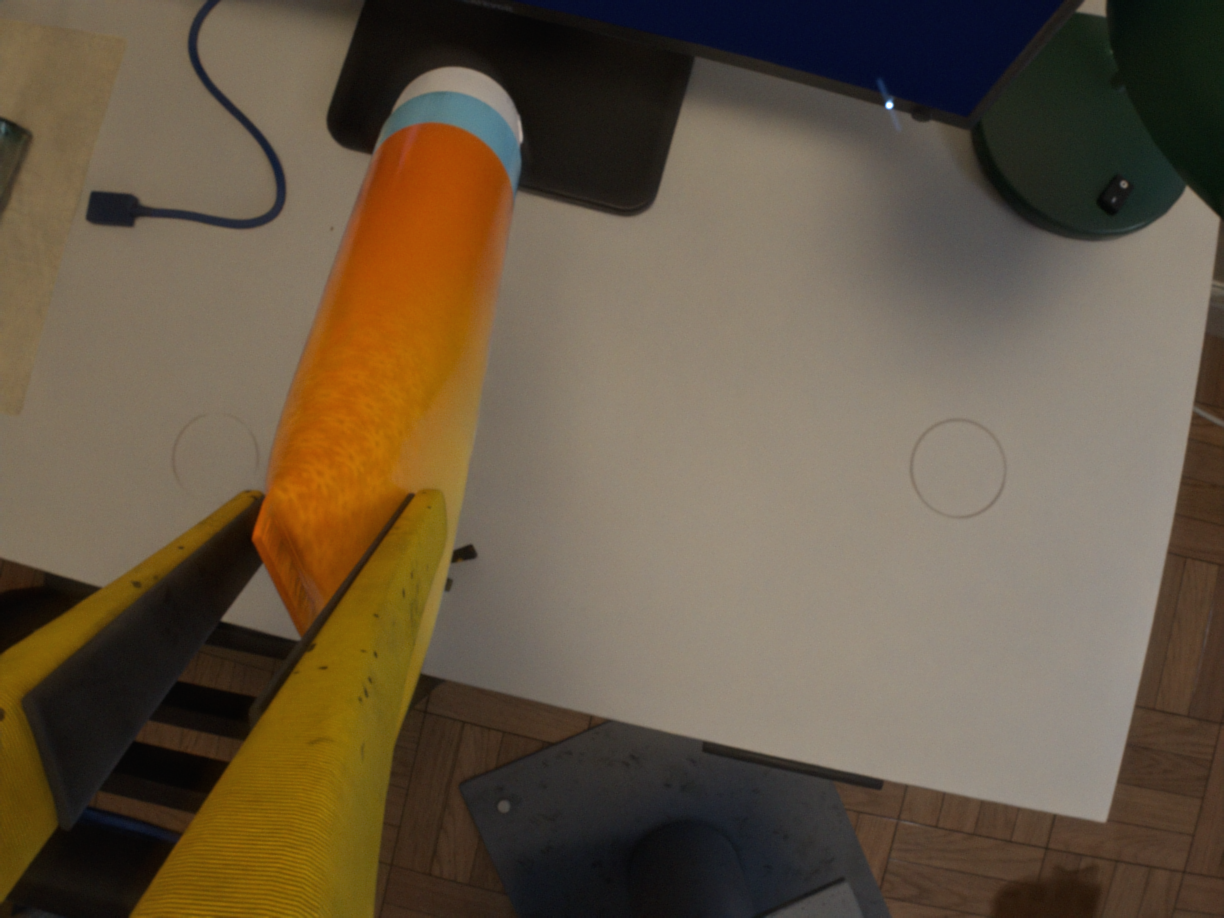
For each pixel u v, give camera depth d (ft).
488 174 0.630
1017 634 1.876
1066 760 1.859
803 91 1.949
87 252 1.958
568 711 4.281
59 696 0.248
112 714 0.275
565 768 4.226
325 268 1.945
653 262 1.933
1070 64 1.870
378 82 1.920
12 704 0.234
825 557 1.892
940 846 4.212
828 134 1.943
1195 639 4.244
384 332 0.436
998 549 1.887
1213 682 4.230
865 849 4.219
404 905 4.241
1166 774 4.209
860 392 1.910
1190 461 4.294
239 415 1.931
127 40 1.983
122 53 1.981
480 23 1.923
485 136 0.663
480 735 4.281
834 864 4.178
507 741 4.278
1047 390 1.904
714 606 1.891
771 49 1.509
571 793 4.219
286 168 1.960
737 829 4.196
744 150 1.944
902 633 1.881
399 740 4.286
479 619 1.898
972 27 1.282
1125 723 1.861
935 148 1.937
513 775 4.228
